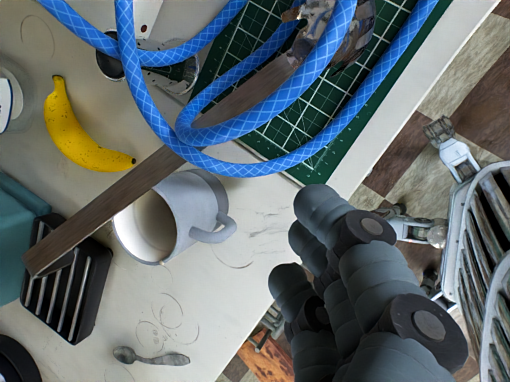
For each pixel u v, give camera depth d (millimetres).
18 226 460
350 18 201
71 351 569
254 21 320
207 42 317
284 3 306
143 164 295
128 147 422
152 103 264
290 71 288
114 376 537
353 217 73
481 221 693
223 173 291
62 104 427
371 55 287
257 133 344
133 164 411
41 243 300
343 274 69
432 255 1162
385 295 59
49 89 455
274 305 1468
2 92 425
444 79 1036
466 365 1200
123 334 506
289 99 202
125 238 332
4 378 590
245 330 411
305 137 325
